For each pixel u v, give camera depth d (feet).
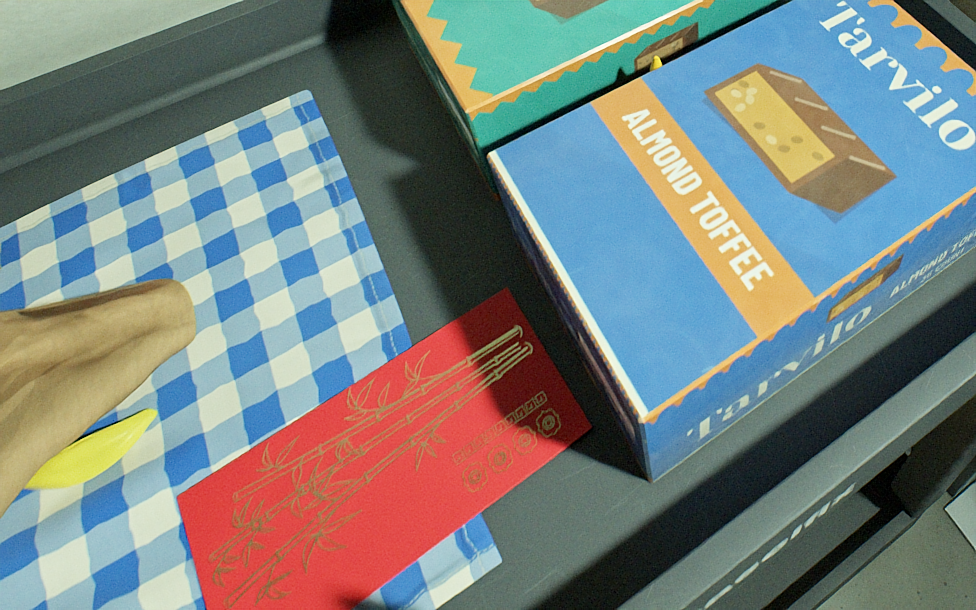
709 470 1.270
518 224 1.340
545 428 1.305
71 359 1.344
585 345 1.211
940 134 1.353
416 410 1.322
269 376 1.363
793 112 1.383
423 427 1.304
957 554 3.353
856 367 1.380
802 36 1.504
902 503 2.842
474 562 1.183
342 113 1.744
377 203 1.593
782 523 1.093
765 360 1.191
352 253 1.517
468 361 1.377
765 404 1.338
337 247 1.526
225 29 1.744
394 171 1.644
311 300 1.454
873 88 1.419
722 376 1.118
